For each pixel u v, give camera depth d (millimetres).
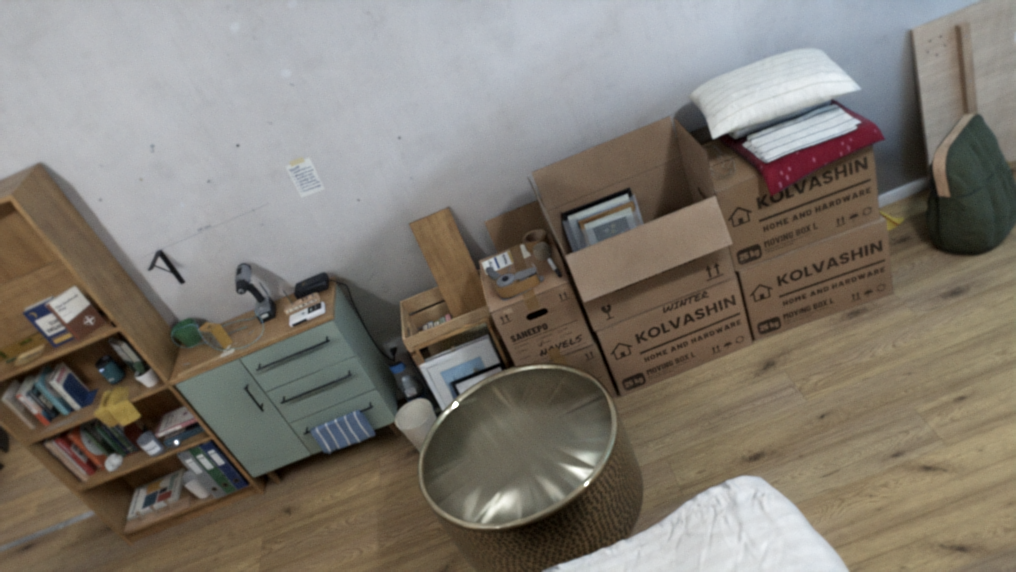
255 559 3334
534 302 2978
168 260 3250
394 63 2963
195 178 3082
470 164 3237
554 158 3282
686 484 2850
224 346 3235
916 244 3395
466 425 2944
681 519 2045
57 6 2671
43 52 2743
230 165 3076
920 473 2551
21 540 4043
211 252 3265
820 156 2783
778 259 3062
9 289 3144
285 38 2851
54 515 4118
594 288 2900
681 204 3279
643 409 3214
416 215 3324
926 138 3433
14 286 3141
